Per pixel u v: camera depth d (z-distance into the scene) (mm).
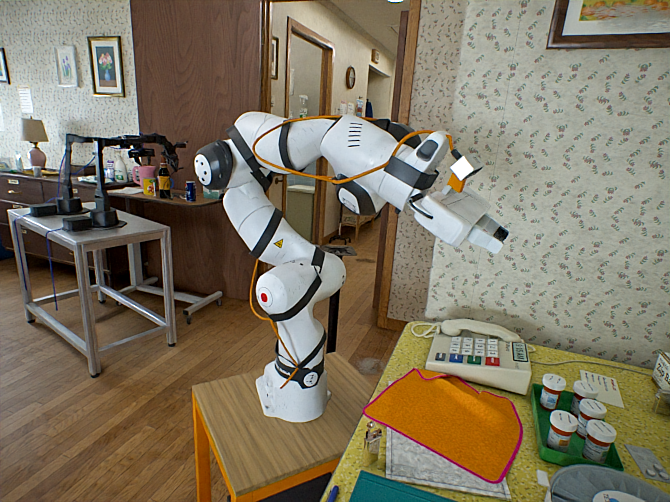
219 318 2832
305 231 4773
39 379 2063
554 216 1094
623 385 976
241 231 985
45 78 3393
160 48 2733
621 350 1118
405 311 2769
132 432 1755
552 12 983
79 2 3079
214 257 3079
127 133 3232
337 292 2028
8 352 2276
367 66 5272
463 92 1097
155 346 2430
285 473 852
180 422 1832
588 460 696
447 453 724
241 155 861
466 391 906
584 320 1133
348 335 2713
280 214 996
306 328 935
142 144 2478
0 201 3282
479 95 1085
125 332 2565
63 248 3155
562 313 1149
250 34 2576
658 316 1066
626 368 1045
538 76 1026
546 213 1099
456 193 646
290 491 1221
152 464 1599
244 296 3112
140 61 2789
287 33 3251
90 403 1915
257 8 2524
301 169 875
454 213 537
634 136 987
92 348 2052
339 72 4419
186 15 2634
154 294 3146
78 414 1840
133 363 2248
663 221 1010
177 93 2792
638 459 746
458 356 967
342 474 673
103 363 2230
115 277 3427
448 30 2251
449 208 547
